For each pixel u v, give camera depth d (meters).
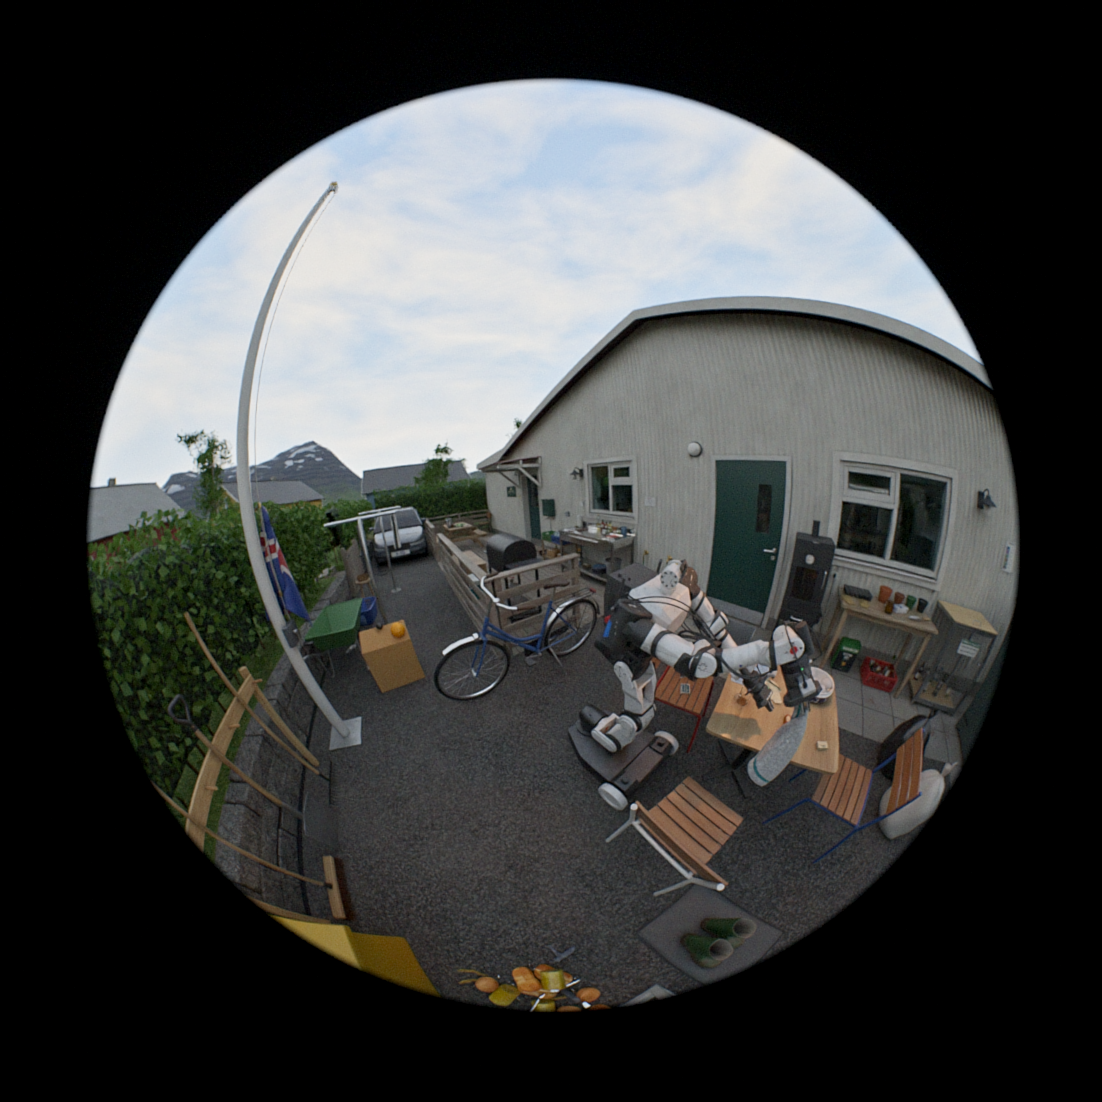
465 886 0.380
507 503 7.999
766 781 0.373
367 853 0.384
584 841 0.687
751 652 0.477
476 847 0.629
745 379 1.871
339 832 0.426
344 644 1.884
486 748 1.353
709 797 0.576
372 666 1.695
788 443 1.707
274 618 0.865
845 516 4.125
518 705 1.789
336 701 1.495
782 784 0.622
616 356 3.263
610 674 2.094
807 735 0.486
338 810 0.568
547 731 1.519
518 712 1.713
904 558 1.625
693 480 2.859
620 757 1.116
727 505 2.514
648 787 0.971
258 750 0.430
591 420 4.148
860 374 0.745
